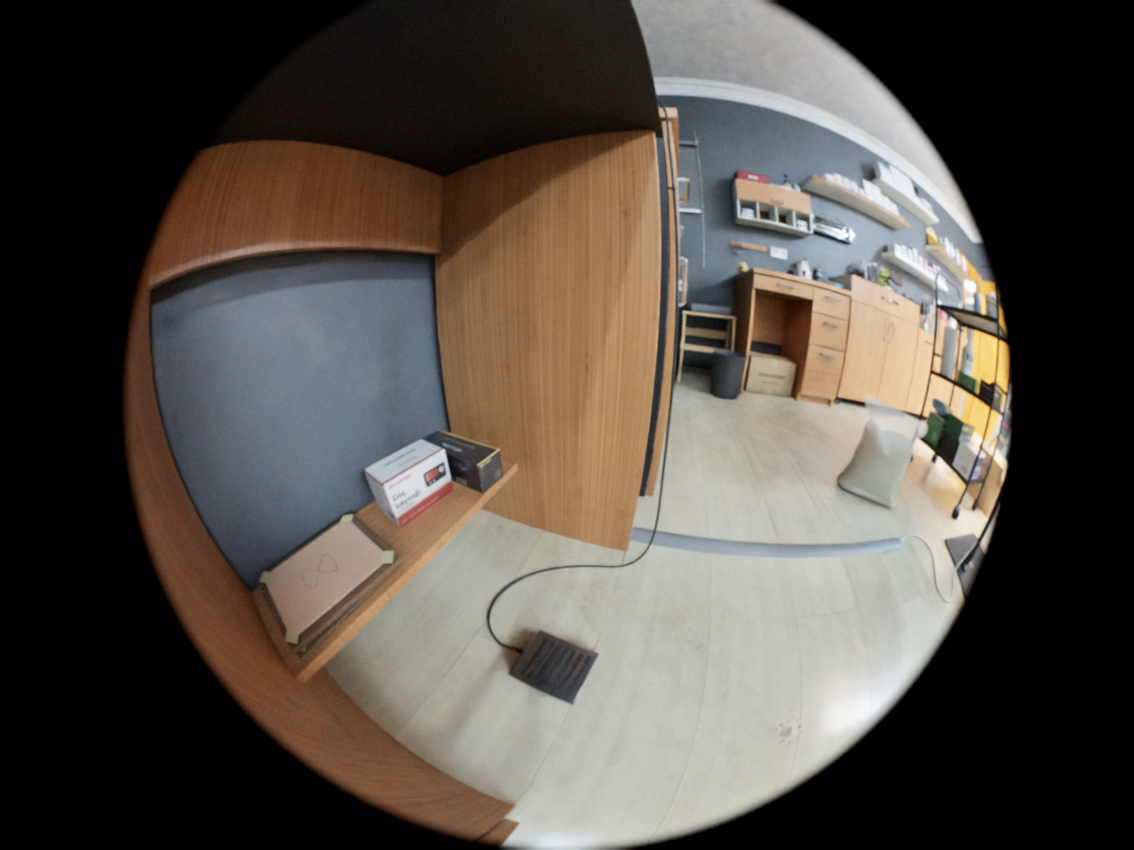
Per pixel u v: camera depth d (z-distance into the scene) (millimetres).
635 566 484
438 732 149
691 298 1901
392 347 436
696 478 760
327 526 313
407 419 492
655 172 290
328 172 190
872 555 307
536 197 362
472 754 126
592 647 323
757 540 495
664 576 452
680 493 700
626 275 360
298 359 265
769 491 655
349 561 243
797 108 755
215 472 129
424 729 146
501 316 453
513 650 314
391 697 180
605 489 489
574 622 371
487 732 169
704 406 1337
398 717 150
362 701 148
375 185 275
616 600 411
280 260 198
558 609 396
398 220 343
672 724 173
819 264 1366
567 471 506
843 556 356
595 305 391
